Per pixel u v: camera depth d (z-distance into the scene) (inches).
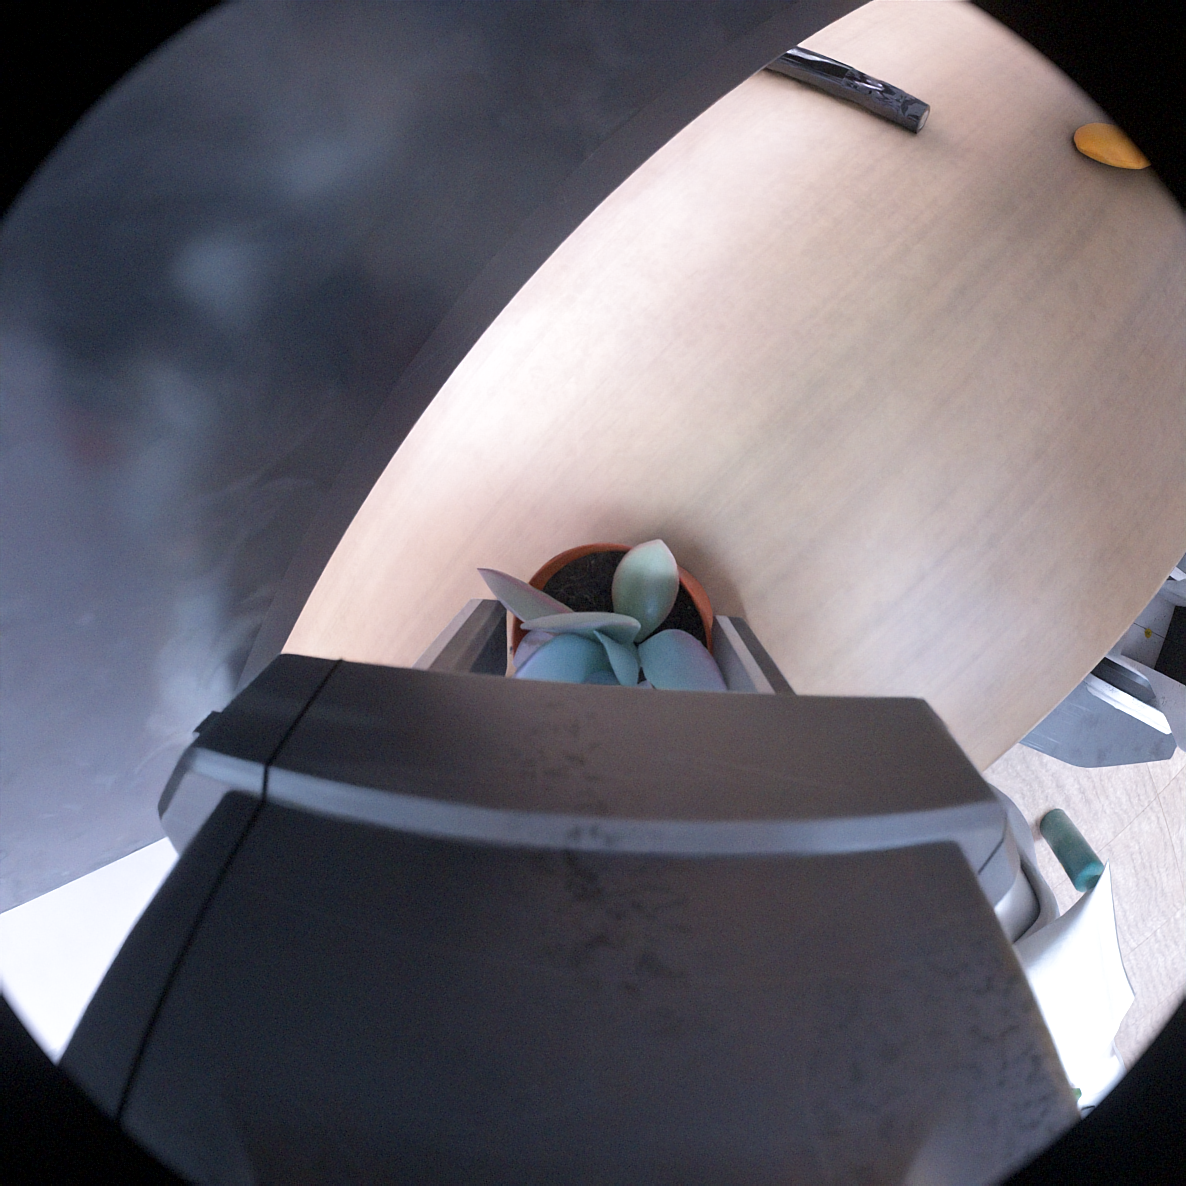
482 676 2.43
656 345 6.35
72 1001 9.30
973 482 5.12
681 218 5.87
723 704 2.32
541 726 2.11
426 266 3.37
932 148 4.21
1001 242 4.23
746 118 5.14
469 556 7.89
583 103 2.70
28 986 7.69
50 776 3.52
